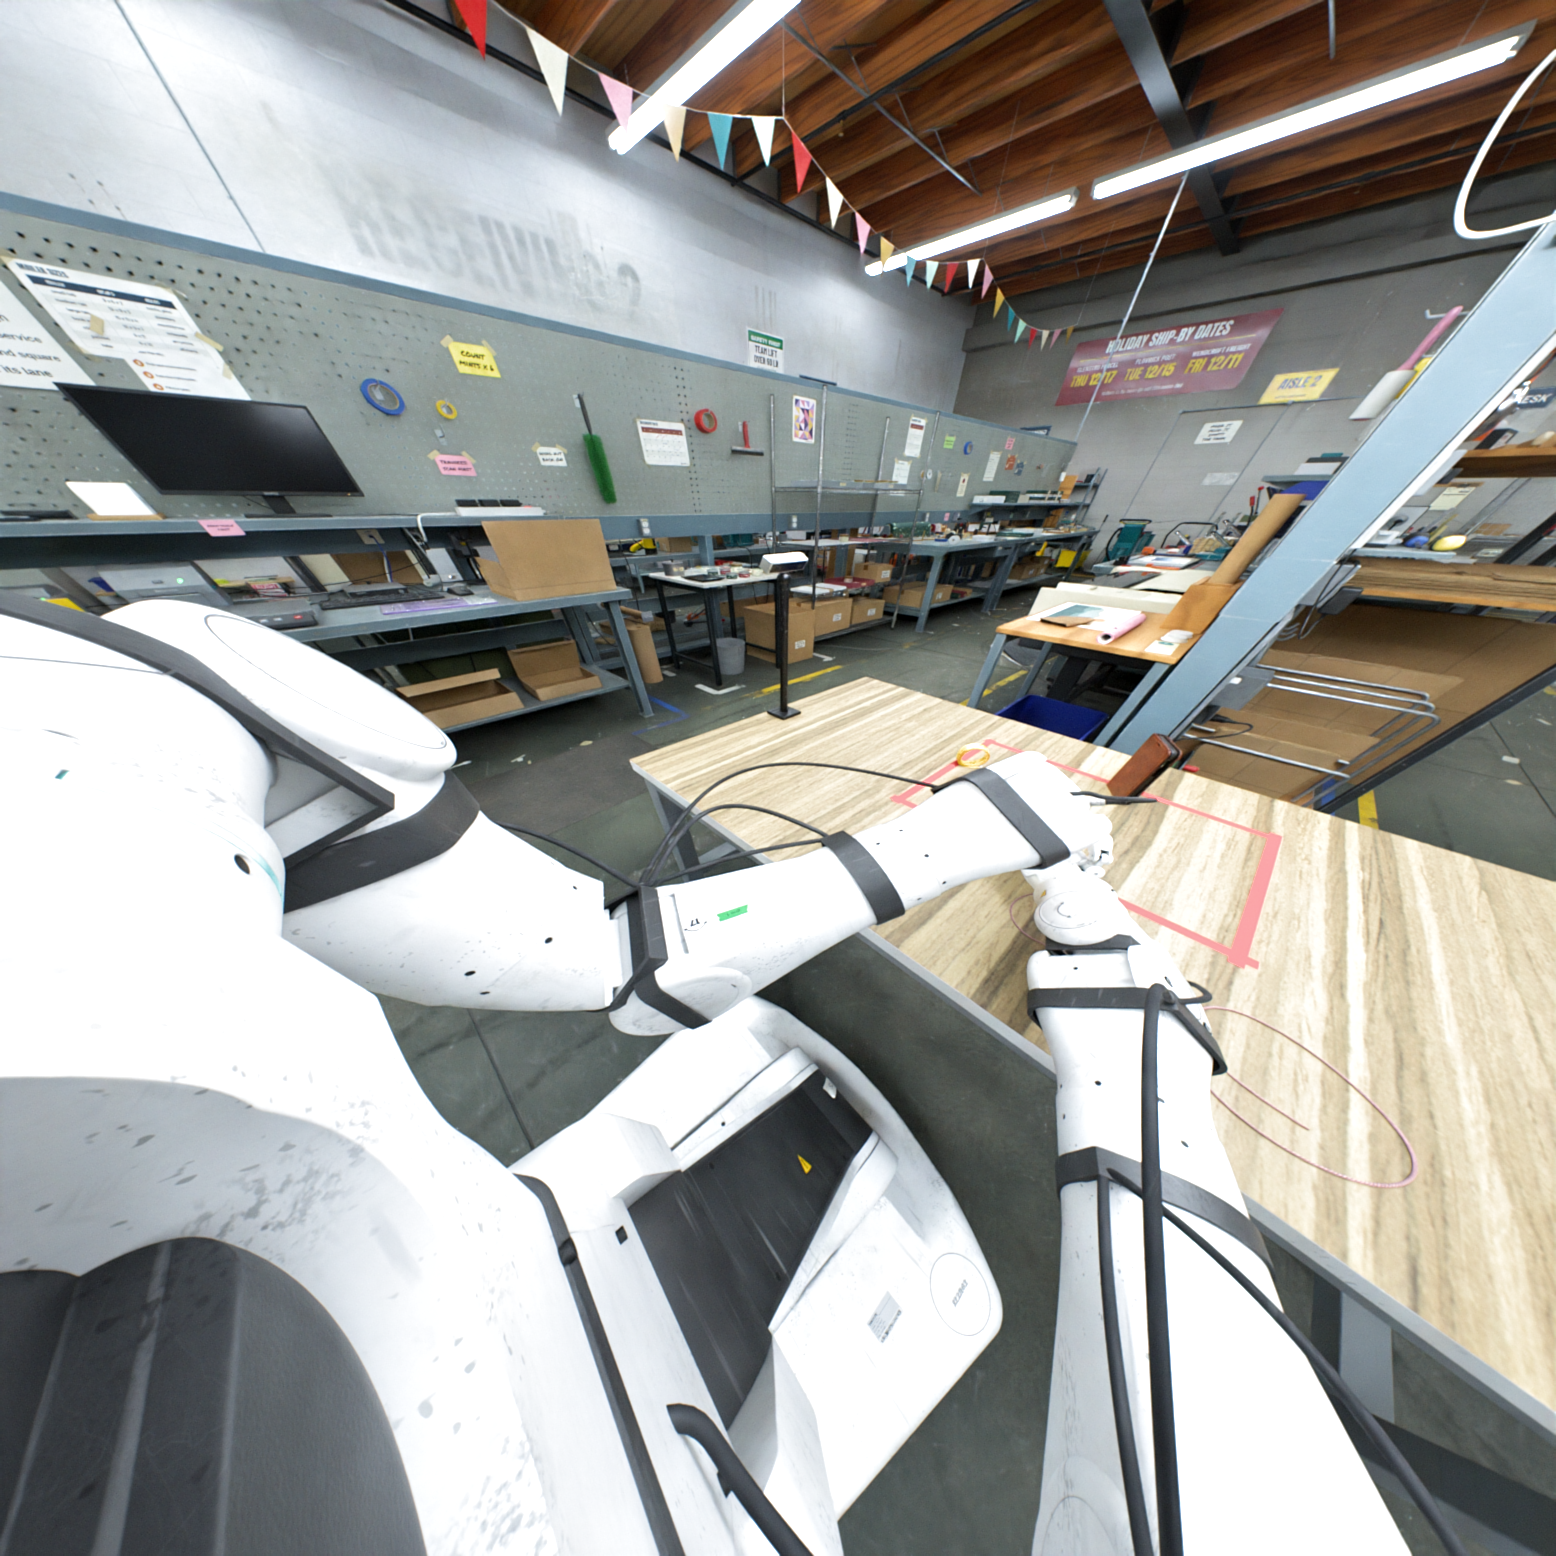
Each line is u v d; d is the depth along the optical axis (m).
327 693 0.136
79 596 2.996
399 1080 0.079
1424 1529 0.517
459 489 1.820
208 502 1.435
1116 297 5.891
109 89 2.340
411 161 3.036
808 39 2.964
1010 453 4.359
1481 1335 0.267
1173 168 3.580
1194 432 6.224
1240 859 0.622
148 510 1.278
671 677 2.940
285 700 0.116
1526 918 0.537
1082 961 0.348
